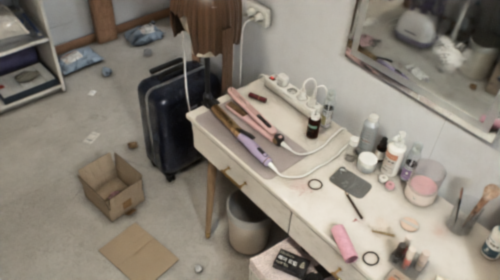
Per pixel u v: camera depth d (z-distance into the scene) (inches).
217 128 67.21
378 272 51.99
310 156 64.26
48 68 119.03
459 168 58.86
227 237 89.47
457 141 57.40
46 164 100.46
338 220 56.79
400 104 61.64
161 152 92.15
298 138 66.68
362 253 53.64
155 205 94.06
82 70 124.55
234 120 68.61
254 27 77.94
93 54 126.52
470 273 52.44
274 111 70.63
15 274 82.02
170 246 87.48
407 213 58.04
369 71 63.25
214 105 67.02
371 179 61.77
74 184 96.93
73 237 87.89
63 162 101.09
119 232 89.15
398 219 57.32
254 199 64.98
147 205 93.97
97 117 111.75
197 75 89.41
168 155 92.40
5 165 99.73
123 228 89.83
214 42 60.13
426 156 62.02
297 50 72.34
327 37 66.44
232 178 67.34
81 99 116.15
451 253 54.19
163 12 144.22
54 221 90.23
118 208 89.79
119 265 84.01
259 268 64.71
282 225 62.13
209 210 83.01
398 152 59.18
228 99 72.14
